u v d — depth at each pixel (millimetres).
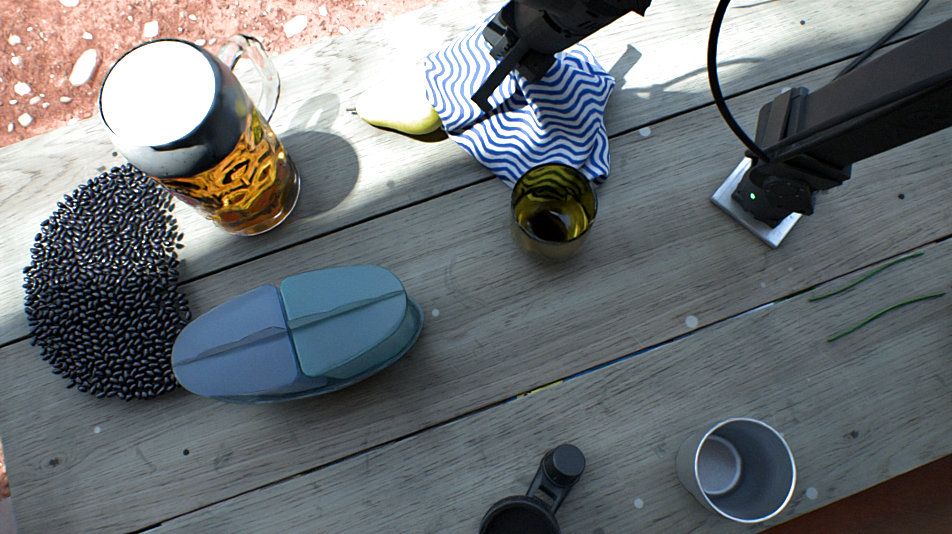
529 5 428
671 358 633
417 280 657
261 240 671
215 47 1553
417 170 686
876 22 718
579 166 653
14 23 1582
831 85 499
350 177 686
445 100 644
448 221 671
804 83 701
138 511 607
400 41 725
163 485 613
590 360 633
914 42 431
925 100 417
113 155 698
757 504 538
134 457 620
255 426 625
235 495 610
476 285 654
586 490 605
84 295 644
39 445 624
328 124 701
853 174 674
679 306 644
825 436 611
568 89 628
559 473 574
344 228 679
